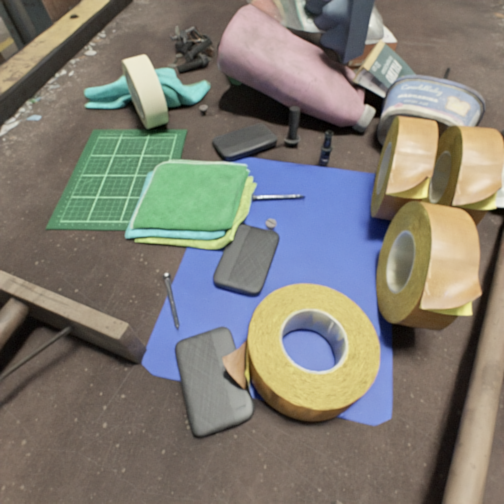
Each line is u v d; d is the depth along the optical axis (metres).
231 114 0.678
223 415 0.350
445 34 0.857
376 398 0.369
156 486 0.330
